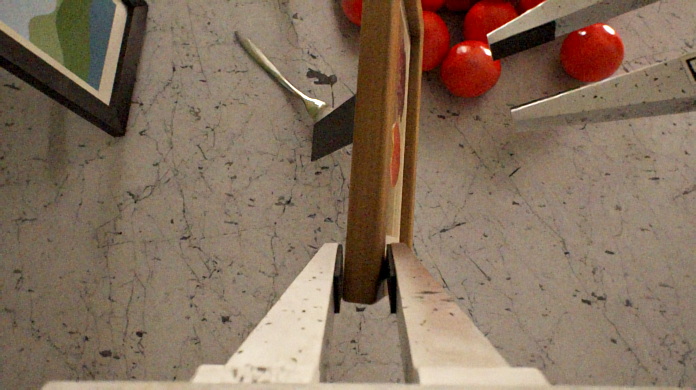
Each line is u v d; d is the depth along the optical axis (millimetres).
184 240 409
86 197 421
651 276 406
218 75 469
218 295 393
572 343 385
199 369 99
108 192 423
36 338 378
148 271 399
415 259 168
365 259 169
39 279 395
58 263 400
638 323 392
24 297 389
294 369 98
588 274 406
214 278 398
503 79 474
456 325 121
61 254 402
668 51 490
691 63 188
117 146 439
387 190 183
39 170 429
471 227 418
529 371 96
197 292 393
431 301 135
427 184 432
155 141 442
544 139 451
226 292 394
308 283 149
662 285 404
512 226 419
